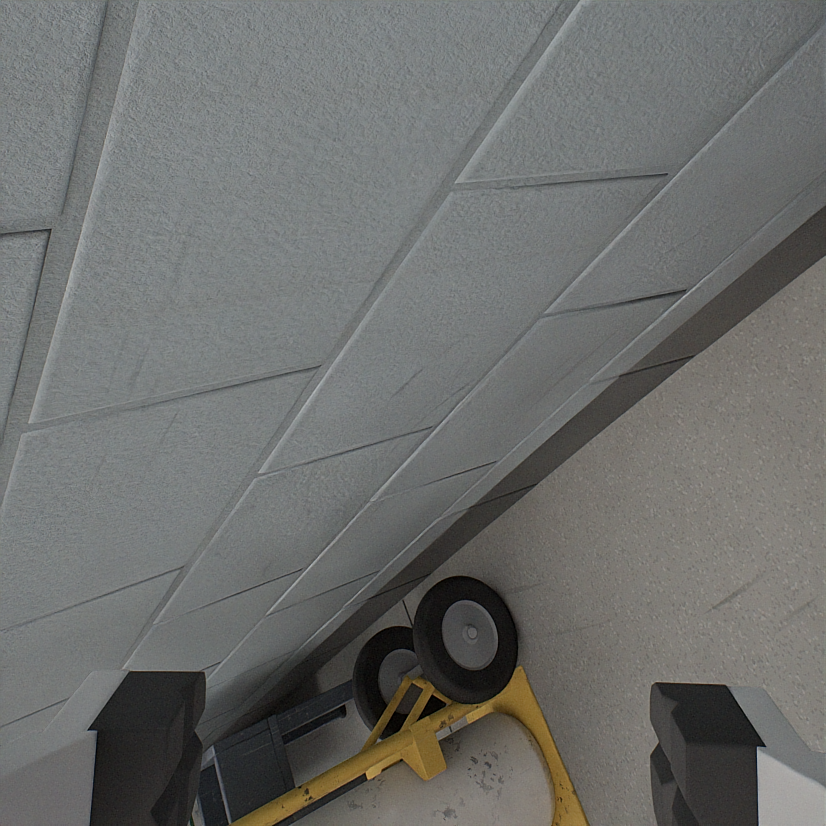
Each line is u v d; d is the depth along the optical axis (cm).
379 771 163.8
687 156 68.2
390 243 59.7
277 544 113.0
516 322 83.5
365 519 123.1
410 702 180.7
